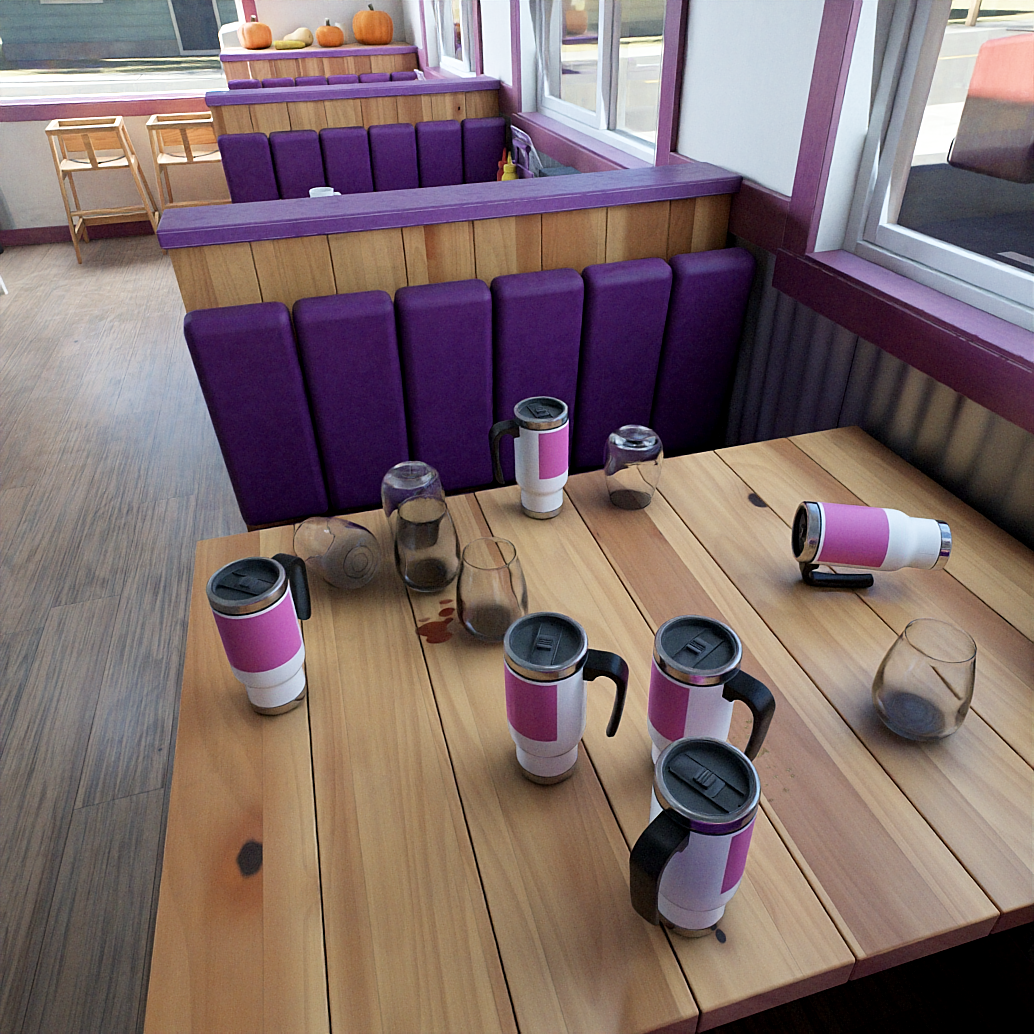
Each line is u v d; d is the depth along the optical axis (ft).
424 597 3.452
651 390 5.774
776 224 5.113
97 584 7.486
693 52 5.854
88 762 5.776
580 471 6.481
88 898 4.927
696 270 5.192
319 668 3.113
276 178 10.601
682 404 5.943
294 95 10.080
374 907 2.310
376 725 2.867
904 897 2.299
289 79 15.219
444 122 10.368
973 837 2.450
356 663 3.129
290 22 16.546
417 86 10.405
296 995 2.122
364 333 4.809
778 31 4.865
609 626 3.267
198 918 2.302
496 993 2.109
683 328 5.466
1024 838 2.446
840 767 2.668
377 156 10.339
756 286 5.544
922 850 2.417
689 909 2.095
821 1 4.460
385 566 3.643
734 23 5.295
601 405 5.724
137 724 6.054
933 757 2.695
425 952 2.201
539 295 4.975
